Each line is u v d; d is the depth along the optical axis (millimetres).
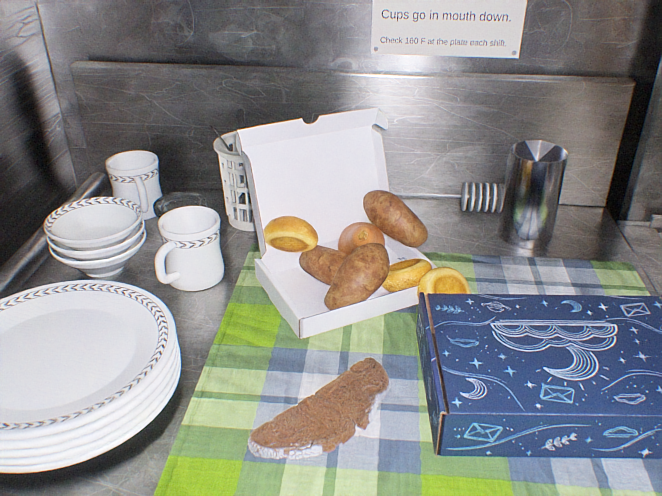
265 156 891
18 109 1043
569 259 975
